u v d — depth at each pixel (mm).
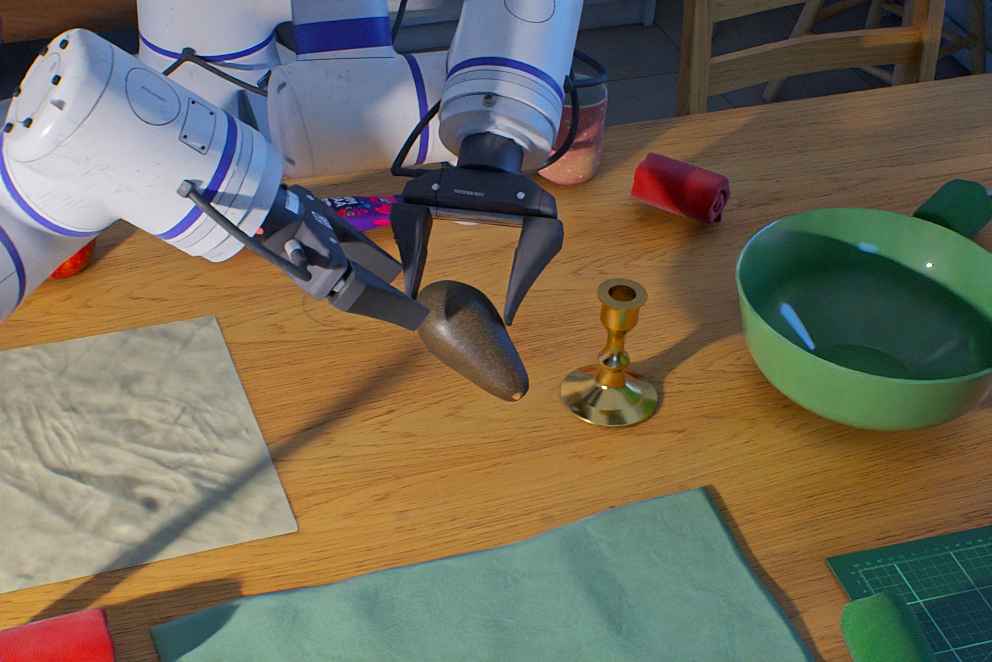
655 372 1449
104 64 1070
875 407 1318
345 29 1423
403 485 1315
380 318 1215
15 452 1316
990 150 1792
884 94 1877
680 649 1193
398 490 1310
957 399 1320
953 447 1393
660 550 1271
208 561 1236
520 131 1336
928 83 1905
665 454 1364
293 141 1419
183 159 1100
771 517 1311
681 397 1424
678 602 1229
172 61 1879
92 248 1502
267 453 1334
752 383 1445
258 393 1393
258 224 1143
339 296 1173
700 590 1240
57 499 1277
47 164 1077
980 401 1356
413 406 1392
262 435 1352
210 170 1112
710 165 1730
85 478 1297
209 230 1131
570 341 1477
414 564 1241
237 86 1902
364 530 1272
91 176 1086
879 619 1156
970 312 1456
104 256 1536
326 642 1177
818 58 2193
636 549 1271
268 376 1412
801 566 1270
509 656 1178
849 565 1269
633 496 1321
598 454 1359
